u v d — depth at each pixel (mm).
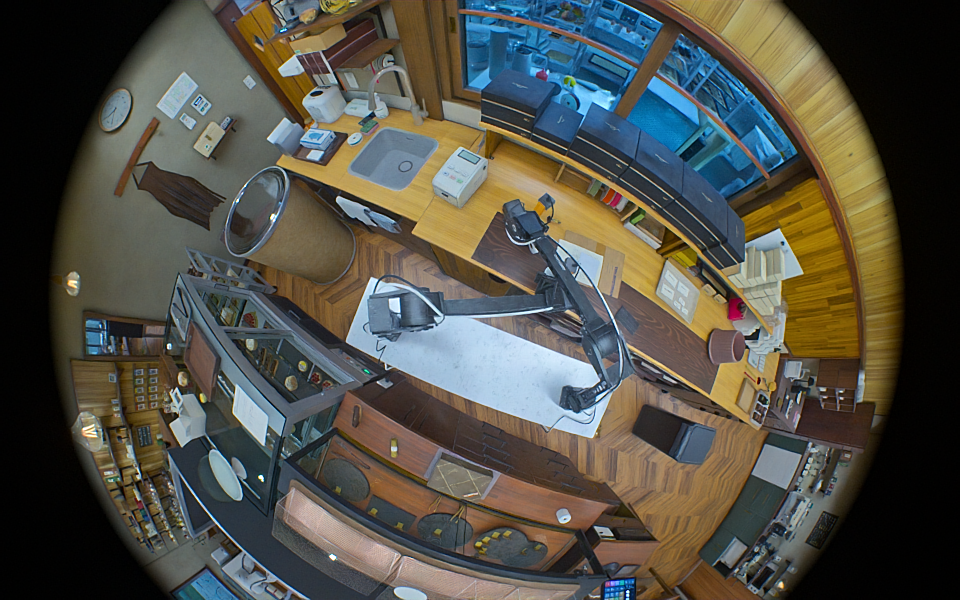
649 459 1599
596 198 969
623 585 513
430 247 1162
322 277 1643
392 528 554
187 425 485
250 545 352
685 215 597
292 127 954
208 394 558
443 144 1016
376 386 1268
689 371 879
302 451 662
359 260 1823
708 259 663
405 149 1168
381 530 532
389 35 562
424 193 982
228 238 930
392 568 484
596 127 566
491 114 672
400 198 980
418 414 1217
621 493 1560
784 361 817
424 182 989
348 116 1061
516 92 582
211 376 581
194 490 339
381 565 495
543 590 473
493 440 1344
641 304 920
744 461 1495
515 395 940
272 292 1728
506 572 505
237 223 930
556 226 962
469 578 492
